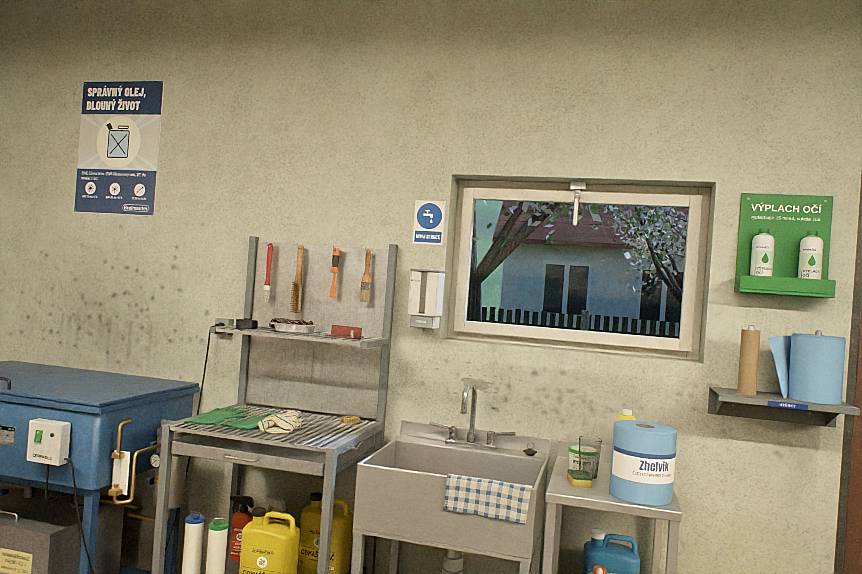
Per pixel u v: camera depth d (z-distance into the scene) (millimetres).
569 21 2612
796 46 2407
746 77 2446
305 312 2822
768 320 2410
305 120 2885
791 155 2403
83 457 2384
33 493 2913
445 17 2738
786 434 2387
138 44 3106
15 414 2463
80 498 2815
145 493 3043
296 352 2828
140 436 2598
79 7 3194
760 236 2350
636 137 2539
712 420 2450
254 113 2947
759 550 2401
